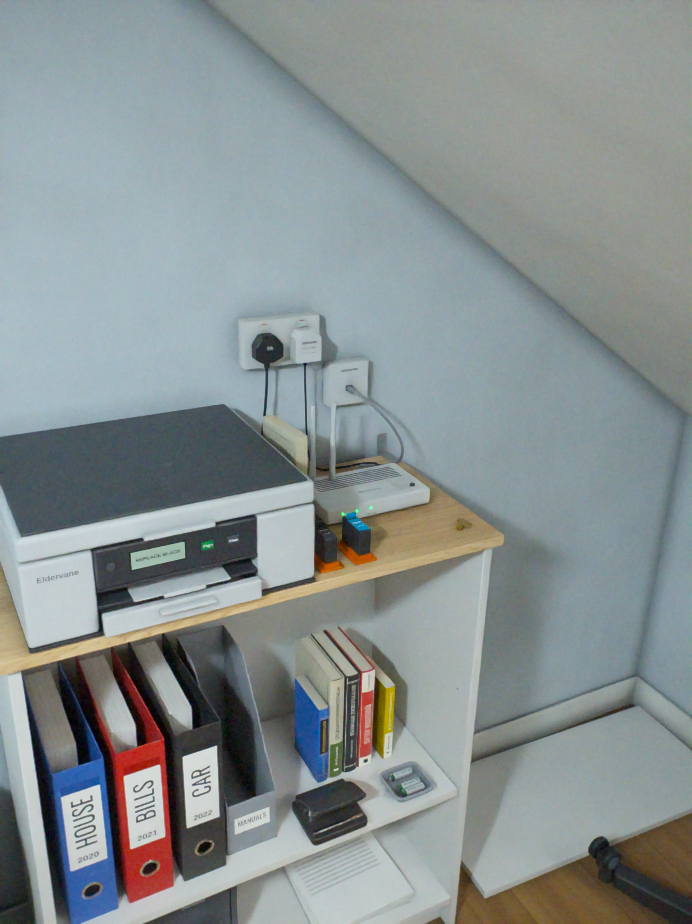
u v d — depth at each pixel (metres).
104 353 1.485
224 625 1.709
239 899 1.858
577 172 1.101
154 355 1.527
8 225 1.344
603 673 2.488
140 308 1.485
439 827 1.863
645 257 1.256
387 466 1.684
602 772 2.312
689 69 0.739
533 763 2.334
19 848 1.786
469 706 1.671
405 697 1.900
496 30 0.874
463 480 1.970
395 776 1.762
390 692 1.761
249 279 1.555
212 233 1.494
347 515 1.436
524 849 2.080
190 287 1.511
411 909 1.845
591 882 2.025
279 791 1.741
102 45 1.313
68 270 1.409
